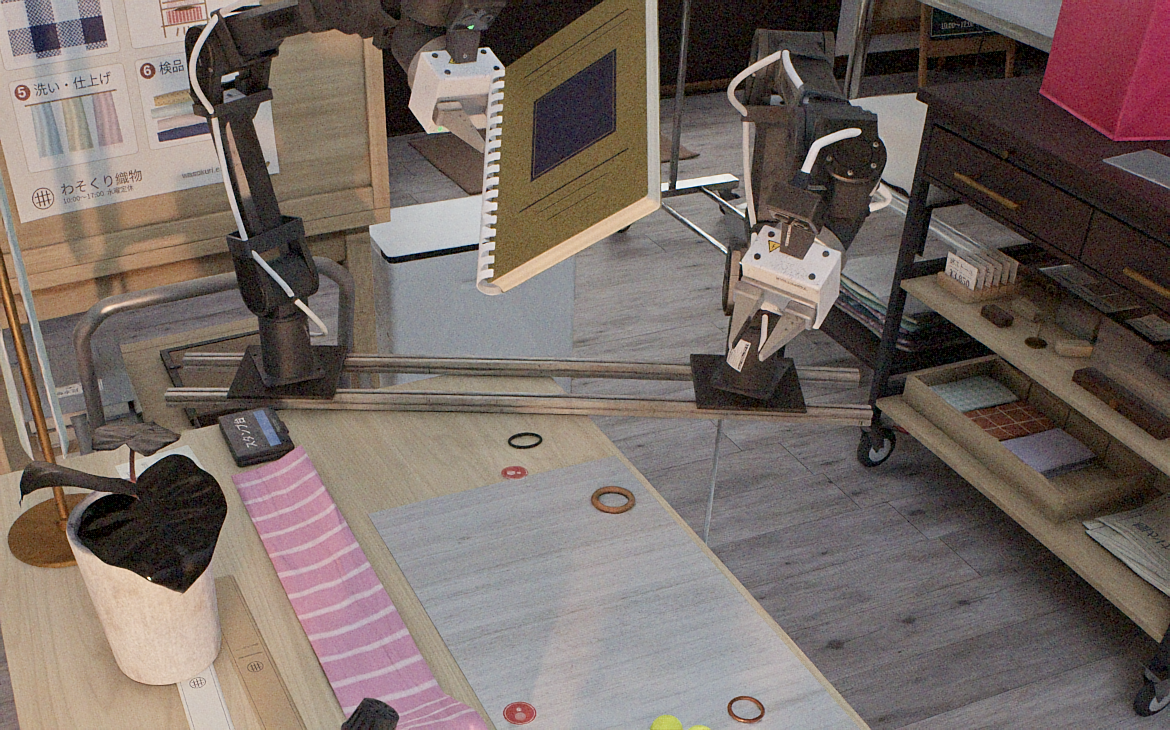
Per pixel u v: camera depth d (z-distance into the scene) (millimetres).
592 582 1337
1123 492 2366
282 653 1264
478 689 1220
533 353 2865
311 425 1579
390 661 1244
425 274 2641
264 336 1575
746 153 1363
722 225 3830
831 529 2655
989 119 2117
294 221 1508
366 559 1344
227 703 1213
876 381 2663
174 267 2061
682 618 1292
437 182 4114
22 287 1252
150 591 1138
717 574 1345
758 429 2948
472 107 1125
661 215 3888
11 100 1764
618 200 935
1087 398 2145
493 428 1566
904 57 4991
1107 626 2417
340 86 1937
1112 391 2125
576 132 995
